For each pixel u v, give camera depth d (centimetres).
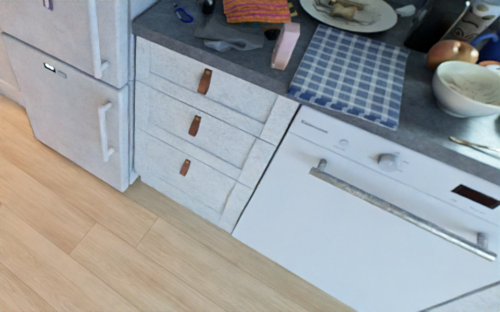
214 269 140.7
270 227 120.1
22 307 129.4
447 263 86.1
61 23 104.8
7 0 114.0
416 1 102.1
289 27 75.9
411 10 96.5
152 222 154.0
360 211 91.9
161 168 139.4
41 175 169.2
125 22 93.4
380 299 110.0
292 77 79.8
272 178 103.8
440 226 80.7
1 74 176.6
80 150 155.8
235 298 133.5
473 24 87.7
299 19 95.1
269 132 92.9
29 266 139.6
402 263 94.9
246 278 138.7
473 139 68.3
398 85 78.1
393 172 78.3
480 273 82.4
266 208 114.7
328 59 83.9
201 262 142.5
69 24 102.9
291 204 106.2
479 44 91.1
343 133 79.4
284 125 88.5
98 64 98.1
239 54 85.3
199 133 111.6
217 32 89.8
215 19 93.1
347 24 95.0
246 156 105.5
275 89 80.9
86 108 128.7
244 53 85.7
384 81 78.8
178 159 126.6
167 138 122.3
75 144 154.9
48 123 157.6
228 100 95.4
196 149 116.5
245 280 138.1
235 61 83.4
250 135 97.7
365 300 114.9
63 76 123.1
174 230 151.7
